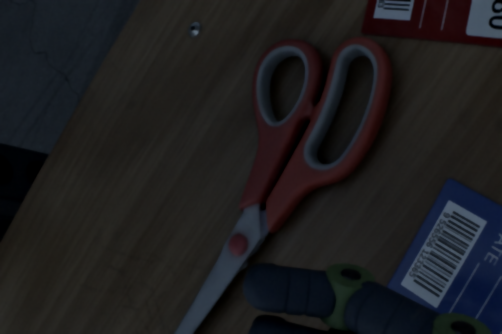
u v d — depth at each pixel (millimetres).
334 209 281
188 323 307
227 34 336
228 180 319
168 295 329
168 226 337
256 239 292
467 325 147
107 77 388
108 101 384
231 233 301
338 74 278
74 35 1811
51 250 392
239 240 294
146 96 365
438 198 253
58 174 401
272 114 302
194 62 347
